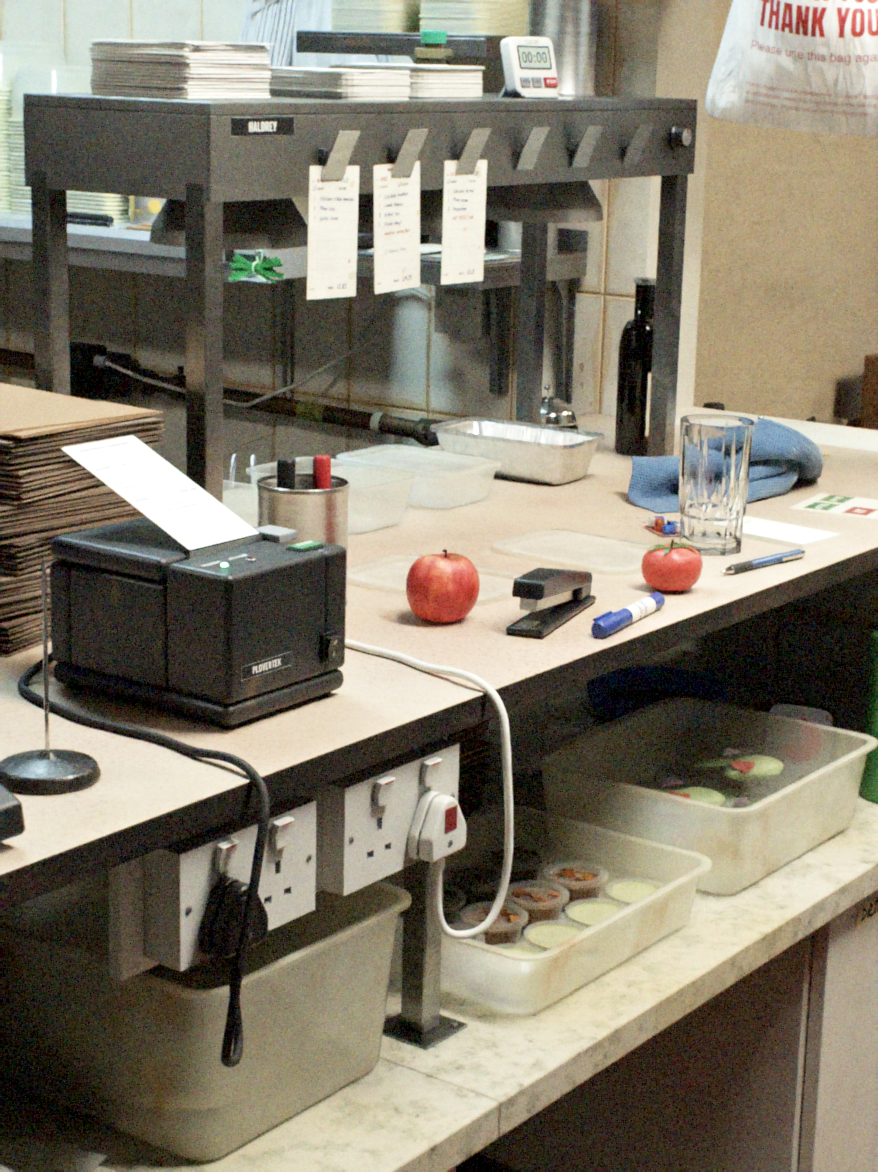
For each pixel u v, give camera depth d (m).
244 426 3.542
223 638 1.614
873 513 2.480
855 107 2.429
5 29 3.702
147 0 3.502
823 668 2.989
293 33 3.280
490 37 2.819
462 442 2.639
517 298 3.180
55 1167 1.610
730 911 2.160
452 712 1.721
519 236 3.036
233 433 3.559
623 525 2.389
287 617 1.662
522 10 2.912
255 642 1.636
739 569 2.175
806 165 3.925
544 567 2.185
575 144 2.415
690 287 3.146
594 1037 1.877
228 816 1.518
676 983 1.990
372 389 3.371
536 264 2.762
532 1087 1.797
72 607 1.705
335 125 2.079
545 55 2.429
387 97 2.173
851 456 2.839
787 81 2.446
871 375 4.107
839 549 2.299
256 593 1.628
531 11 2.544
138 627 1.665
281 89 2.178
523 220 2.513
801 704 2.557
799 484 2.644
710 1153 2.423
